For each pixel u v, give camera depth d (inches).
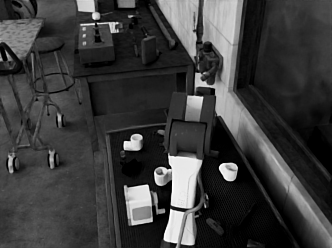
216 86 65.34
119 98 82.07
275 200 46.46
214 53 61.78
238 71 56.20
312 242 38.51
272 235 35.75
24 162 103.98
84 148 108.97
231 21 53.74
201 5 62.10
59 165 102.59
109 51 77.51
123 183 42.33
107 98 81.43
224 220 37.44
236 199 39.88
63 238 81.41
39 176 98.87
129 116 108.14
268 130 48.28
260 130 50.26
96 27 86.96
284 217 44.48
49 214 87.41
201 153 25.79
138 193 35.80
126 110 84.42
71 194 92.91
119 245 35.28
